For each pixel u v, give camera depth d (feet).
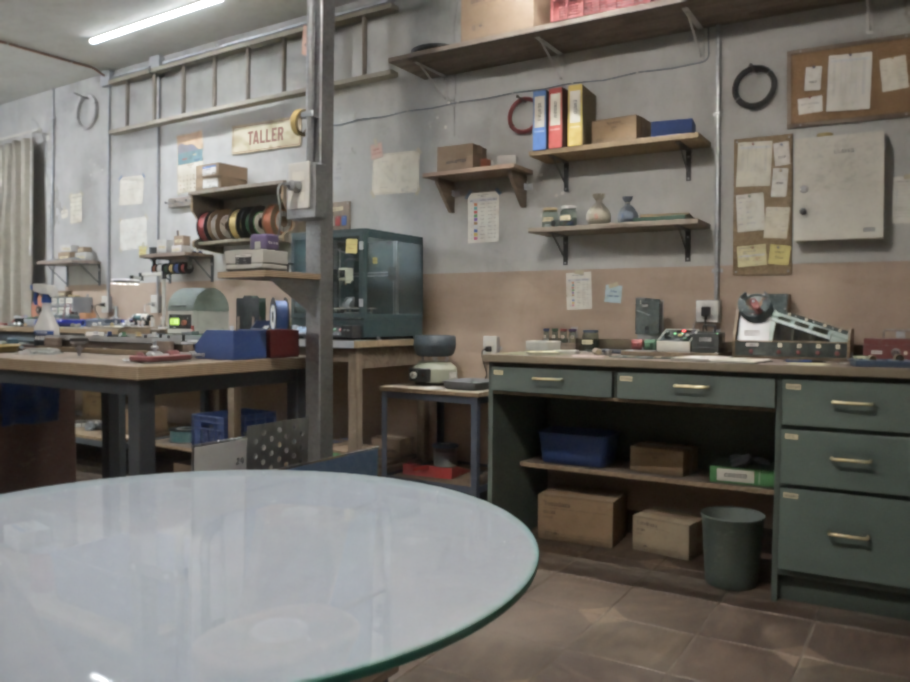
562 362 9.205
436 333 12.413
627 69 10.630
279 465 5.152
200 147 15.334
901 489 7.370
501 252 11.751
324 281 6.304
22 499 3.689
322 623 2.248
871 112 9.006
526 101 11.468
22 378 5.944
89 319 14.638
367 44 13.046
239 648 2.066
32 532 3.130
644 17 9.716
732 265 9.940
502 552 2.956
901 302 8.912
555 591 8.417
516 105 11.507
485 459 11.975
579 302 11.084
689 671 6.468
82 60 16.135
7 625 2.178
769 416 9.622
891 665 6.525
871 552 7.519
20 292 18.592
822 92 9.288
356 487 4.069
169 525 3.280
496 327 11.824
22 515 3.394
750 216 9.767
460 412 12.201
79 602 2.373
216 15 13.756
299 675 1.914
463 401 10.289
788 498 7.931
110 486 4.010
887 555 7.443
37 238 18.615
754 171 9.731
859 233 8.884
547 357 9.309
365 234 10.965
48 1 13.023
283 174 14.142
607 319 10.868
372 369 13.123
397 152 12.742
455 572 2.718
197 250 15.060
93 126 17.293
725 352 9.358
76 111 17.501
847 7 9.134
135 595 2.446
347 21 12.977
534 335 11.483
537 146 10.654
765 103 9.601
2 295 18.811
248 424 13.024
